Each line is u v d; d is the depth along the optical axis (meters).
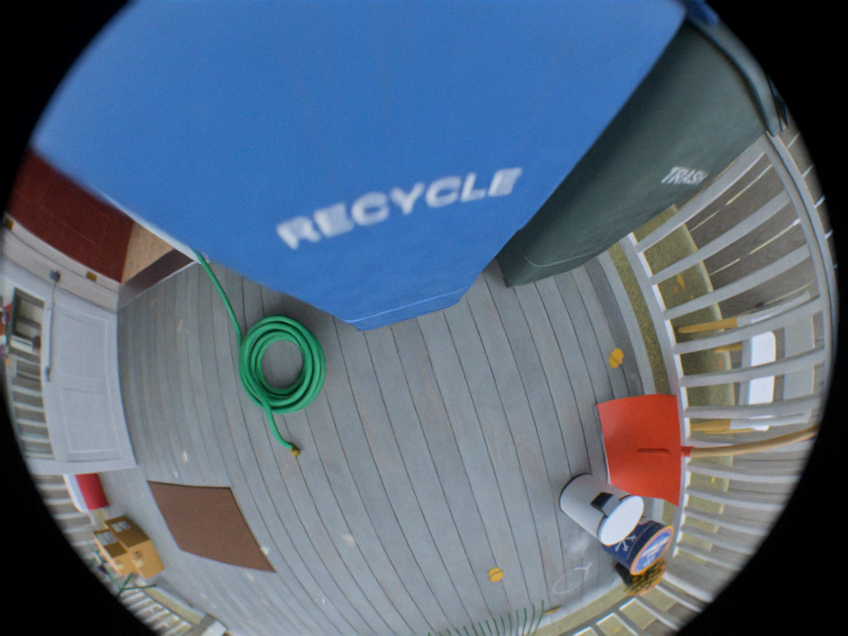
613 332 0.810
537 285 0.858
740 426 0.300
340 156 0.136
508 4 0.052
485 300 0.844
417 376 0.782
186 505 0.592
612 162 0.255
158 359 0.778
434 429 0.738
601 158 0.270
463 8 0.056
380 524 0.645
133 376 0.748
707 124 0.105
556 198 0.425
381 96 0.102
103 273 0.721
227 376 0.773
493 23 0.064
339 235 0.225
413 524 0.646
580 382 0.765
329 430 0.735
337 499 0.669
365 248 0.267
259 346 0.761
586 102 0.118
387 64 0.083
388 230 0.245
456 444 0.725
